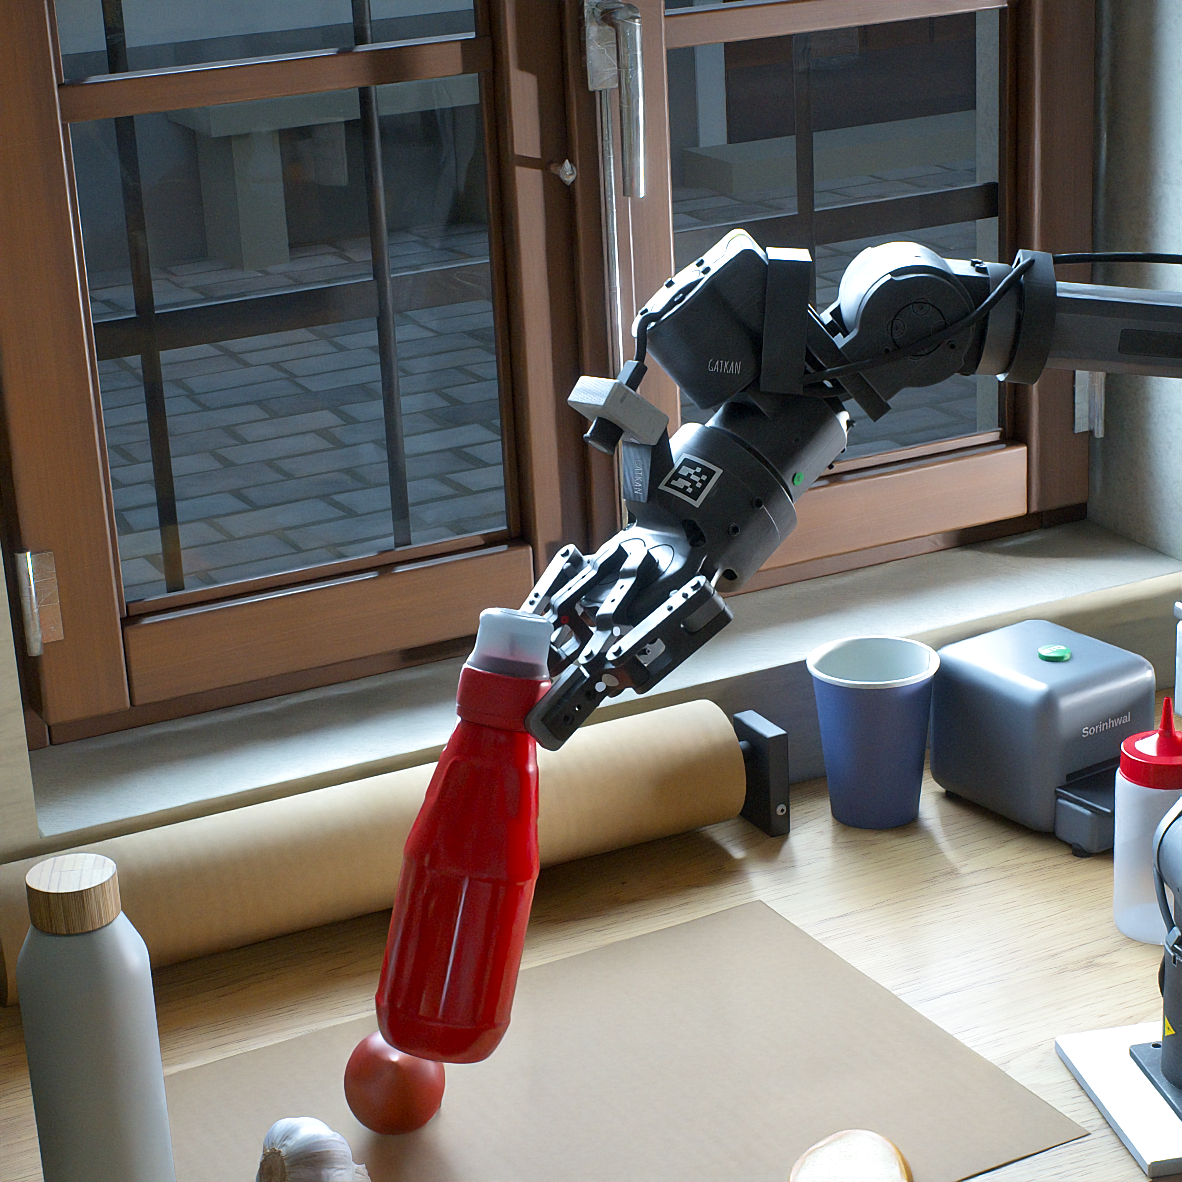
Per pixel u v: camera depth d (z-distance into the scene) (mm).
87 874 1286
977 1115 1452
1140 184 1982
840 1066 1509
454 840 1233
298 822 1640
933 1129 1441
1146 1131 1410
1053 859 1749
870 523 1972
